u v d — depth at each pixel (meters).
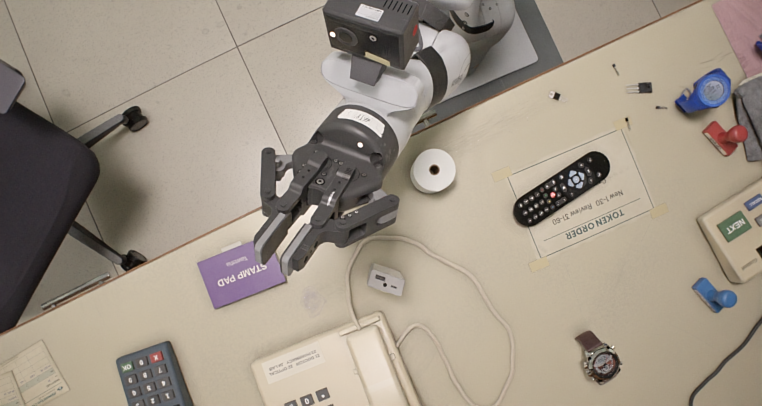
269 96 1.526
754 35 0.771
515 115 0.764
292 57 1.530
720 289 0.758
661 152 0.764
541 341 0.753
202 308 0.750
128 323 0.748
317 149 0.463
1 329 1.059
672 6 1.547
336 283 0.753
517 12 1.238
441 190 0.759
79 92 1.520
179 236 1.509
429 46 0.548
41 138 1.055
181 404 0.715
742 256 0.725
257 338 0.749
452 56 0.558
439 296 0.754
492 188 0.760
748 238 0.730
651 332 0.755
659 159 0.764
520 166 0.761
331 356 0.720
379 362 0.678
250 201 1.515
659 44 0.770
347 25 0.392
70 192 1.064
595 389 0.752
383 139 0.458
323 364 0.719
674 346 0.755
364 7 0.386
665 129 0.765
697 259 0.759
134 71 1.524
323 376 0.715
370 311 0.752
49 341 0.746
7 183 1.070
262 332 0.750
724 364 0.749
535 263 0.756
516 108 0.764
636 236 0.760
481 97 1.230
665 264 0.759
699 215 0.762
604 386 0.752
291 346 0.733
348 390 0.710
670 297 0.757
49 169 1.058
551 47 1.236
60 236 1.078
